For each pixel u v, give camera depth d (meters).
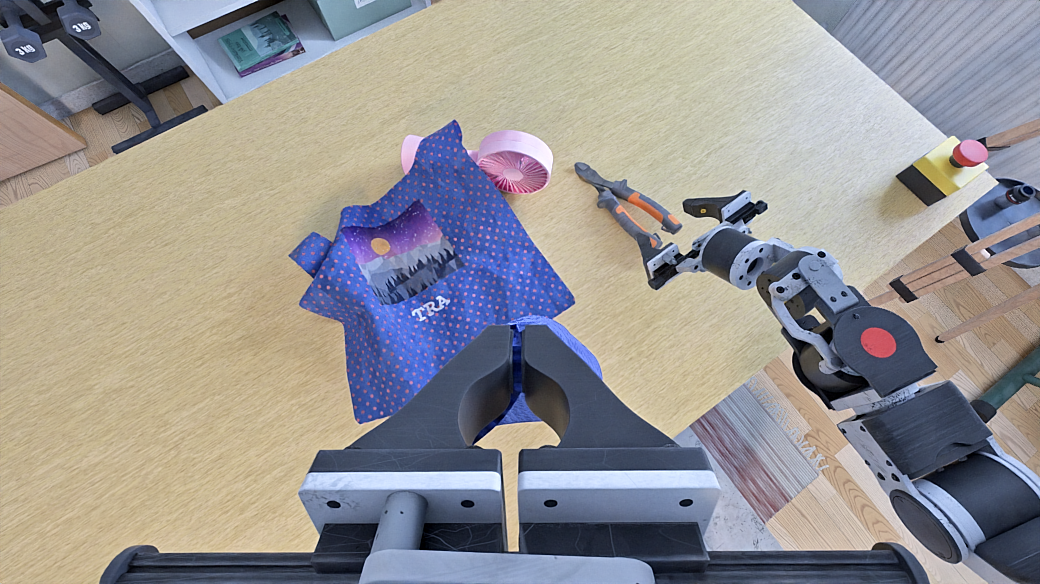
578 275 0.631
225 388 0.573
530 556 0.079
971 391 1.354
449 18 0.775
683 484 0.089
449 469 0.093
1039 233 0.906
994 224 0.930
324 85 0.725
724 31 0.778
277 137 0.693
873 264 0.645
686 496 0.091
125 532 0.520
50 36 1.242
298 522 0.527
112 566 0.093
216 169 0.673
